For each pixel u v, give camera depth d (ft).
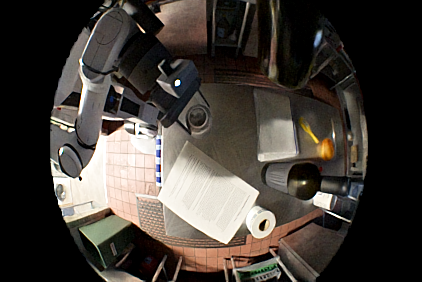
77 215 1.693
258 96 1.201
